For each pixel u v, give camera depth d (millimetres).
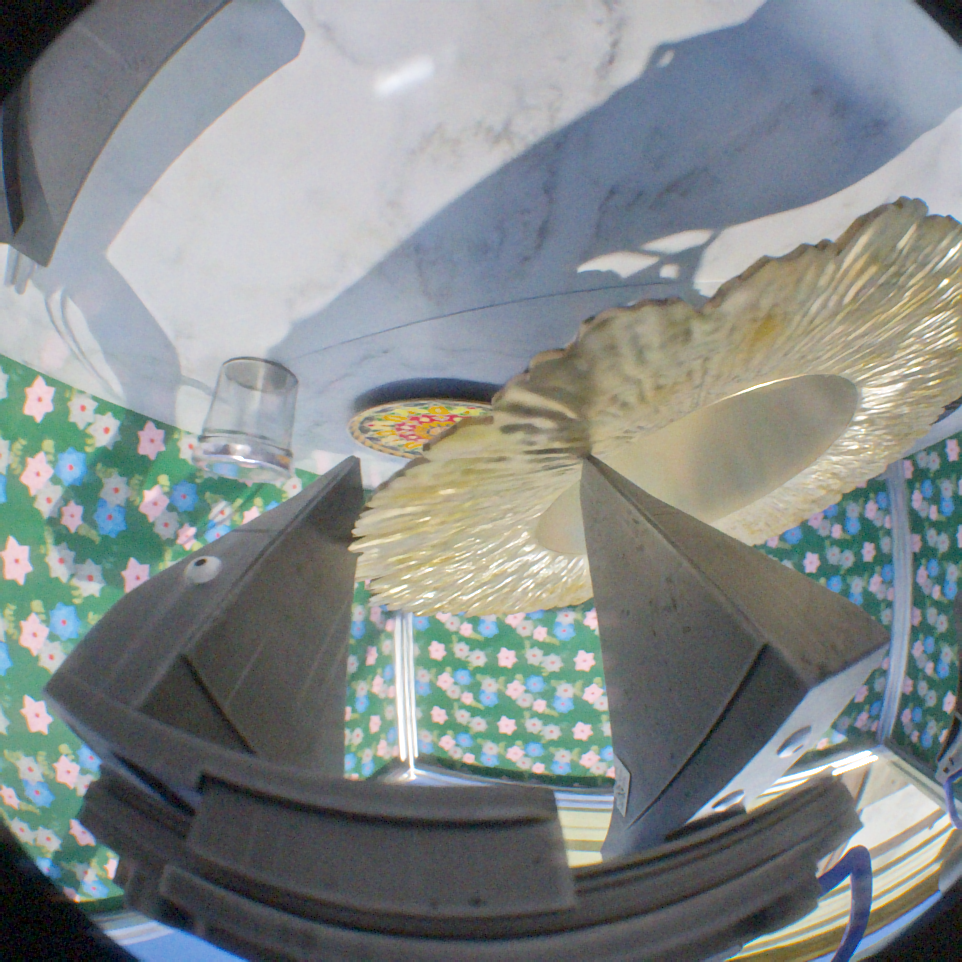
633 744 61
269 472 243
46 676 128
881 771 394
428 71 72
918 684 357
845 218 101
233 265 146
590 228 144
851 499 602
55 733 105
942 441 391
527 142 103
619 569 74
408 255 161
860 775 430
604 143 100
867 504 584
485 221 142
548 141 102
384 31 55
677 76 67
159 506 338
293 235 137
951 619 312
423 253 160
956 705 72
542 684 722
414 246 155
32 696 97
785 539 641
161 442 346
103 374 215
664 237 144
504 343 242
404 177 116
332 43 55
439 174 116
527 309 205
